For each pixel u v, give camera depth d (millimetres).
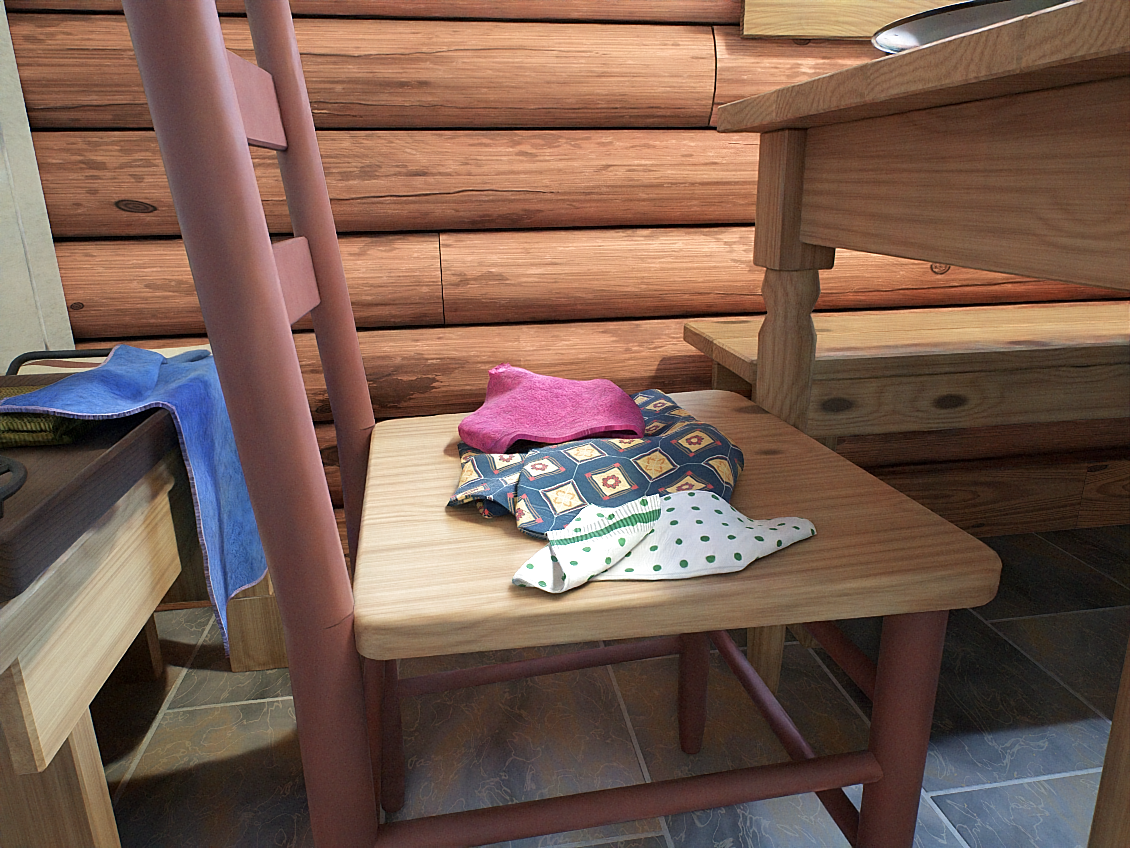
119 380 719
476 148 1147
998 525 1468
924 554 459
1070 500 1478
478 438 622
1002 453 1466
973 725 964
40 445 654
